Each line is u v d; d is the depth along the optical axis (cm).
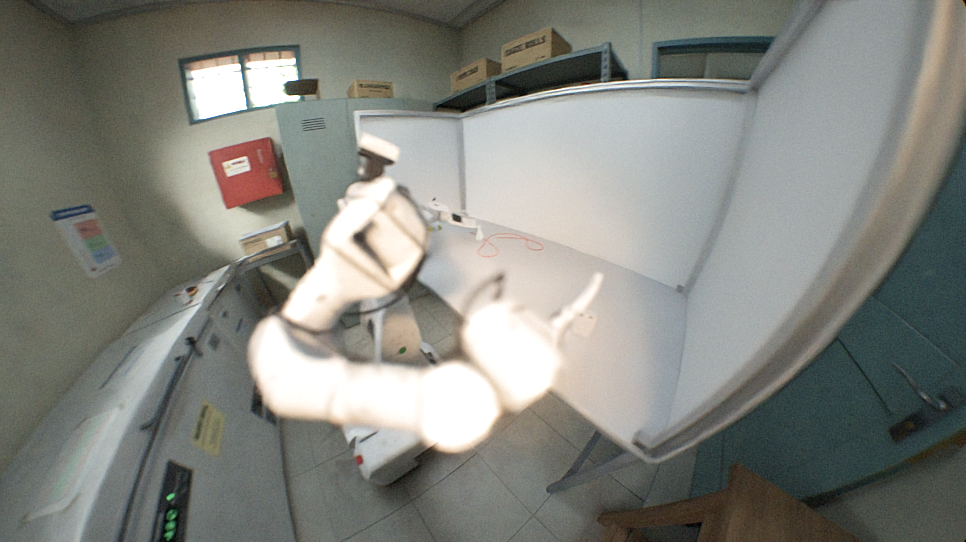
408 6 107.3
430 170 144.5
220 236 107.8
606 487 61.6
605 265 90.8
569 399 38.9
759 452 27.3
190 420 34.1
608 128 70.3
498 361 18.3
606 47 58.4
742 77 94.9
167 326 47.0
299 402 18.3
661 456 22.2
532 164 110.0
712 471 42.0
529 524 54.9
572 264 93.0
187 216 86.2
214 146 83.9
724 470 37.0
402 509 62.0
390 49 127.4
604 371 43.5
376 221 27.9
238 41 61.8
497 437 92.7
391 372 20.7
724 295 30.6
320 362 21.6
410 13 116.1
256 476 47.6
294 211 141.6
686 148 49.6
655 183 64.2
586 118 75.8
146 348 34.9
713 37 36.4
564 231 110.0
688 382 30.0
